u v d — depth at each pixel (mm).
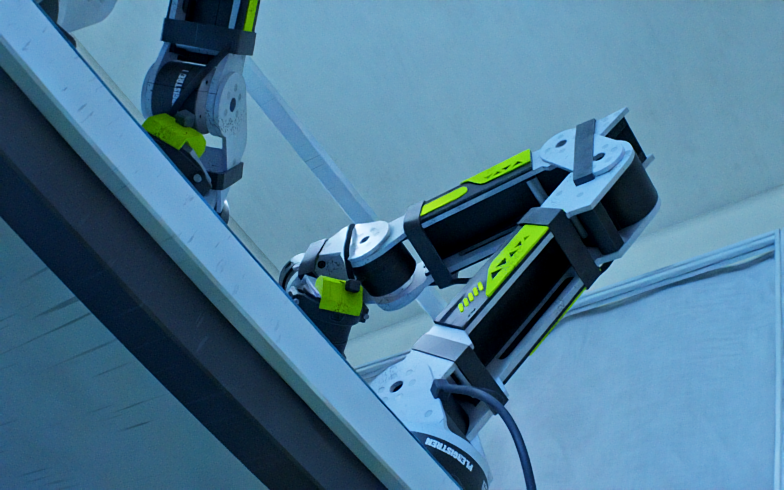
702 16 1995
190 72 768
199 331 431
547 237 760
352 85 2360
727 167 2207
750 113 2103
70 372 517
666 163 2248
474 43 2194
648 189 798
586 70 2157
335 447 477
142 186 418
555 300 779
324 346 480
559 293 795
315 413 475
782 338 1186
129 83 2552
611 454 1253
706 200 2280
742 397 1200
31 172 385
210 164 807
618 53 2107
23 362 526
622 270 2334
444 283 921
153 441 537
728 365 1261
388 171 2497
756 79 2048
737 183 2225
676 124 2176
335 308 901
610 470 1230
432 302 1637
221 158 808
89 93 410
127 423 533
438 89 2299
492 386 714
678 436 1213
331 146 2497
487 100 2280
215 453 525
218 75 759
